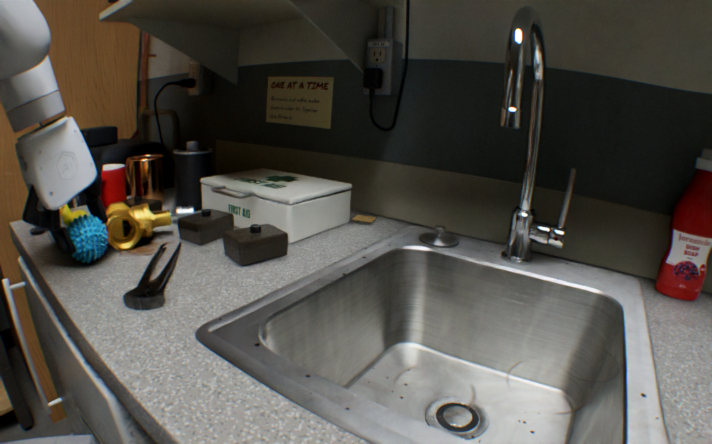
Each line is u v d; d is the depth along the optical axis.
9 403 0.998
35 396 1.199
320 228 0.674
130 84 1.211
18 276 0.965
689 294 0.440
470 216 0.696
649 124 0.493
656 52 0.459
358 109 0.791
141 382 0.276
